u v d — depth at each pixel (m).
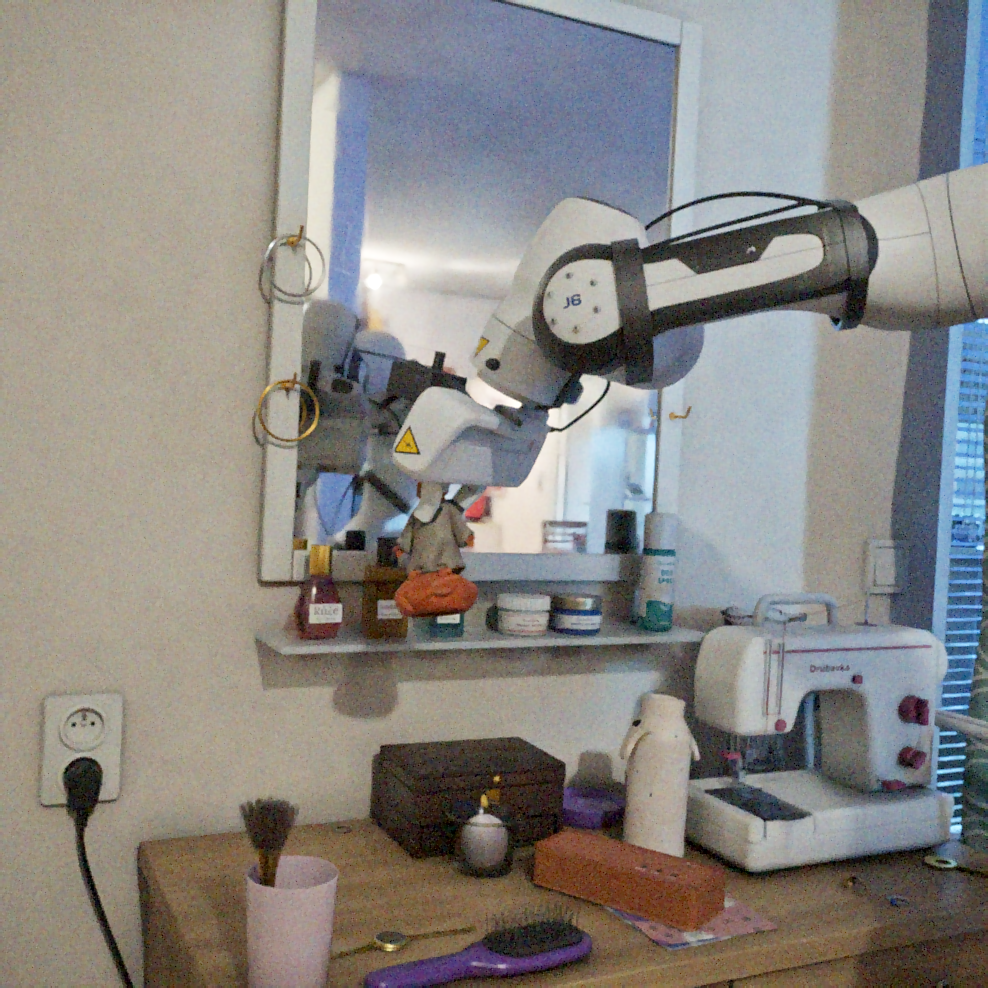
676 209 0.949
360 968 0.911
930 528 1.713
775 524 1.577
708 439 1.518
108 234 1.164
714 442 1.523
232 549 1.236
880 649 1.259
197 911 1.010
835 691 1.297
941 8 1.676
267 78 1.230
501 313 0.965
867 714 1.263
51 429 1.147
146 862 1.142
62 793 1.158
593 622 1.339
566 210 0.939
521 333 0.950
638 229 0.939
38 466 1.143
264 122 1.231
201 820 1.234
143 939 1.211
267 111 1.232
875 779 1.268
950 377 1.826
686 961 0.955
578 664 1.442
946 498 1.834
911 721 1.269
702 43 1.486
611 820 1.306
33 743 1.153
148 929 1.187
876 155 1.631
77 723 1.169
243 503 1.239
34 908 1.160
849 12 1.596
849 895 1.127
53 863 1.167
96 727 1.178
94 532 1.170
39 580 1.149
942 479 1.828
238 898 1.044
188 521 1.213
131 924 1.205
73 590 1.164
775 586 1.582
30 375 1.136
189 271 1.202
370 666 1.314
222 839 1.203
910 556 1.696
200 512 1.218
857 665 1.246
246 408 1.236
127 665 1.191
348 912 1.024
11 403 1.130
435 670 1.352
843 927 1.045
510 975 0.904
